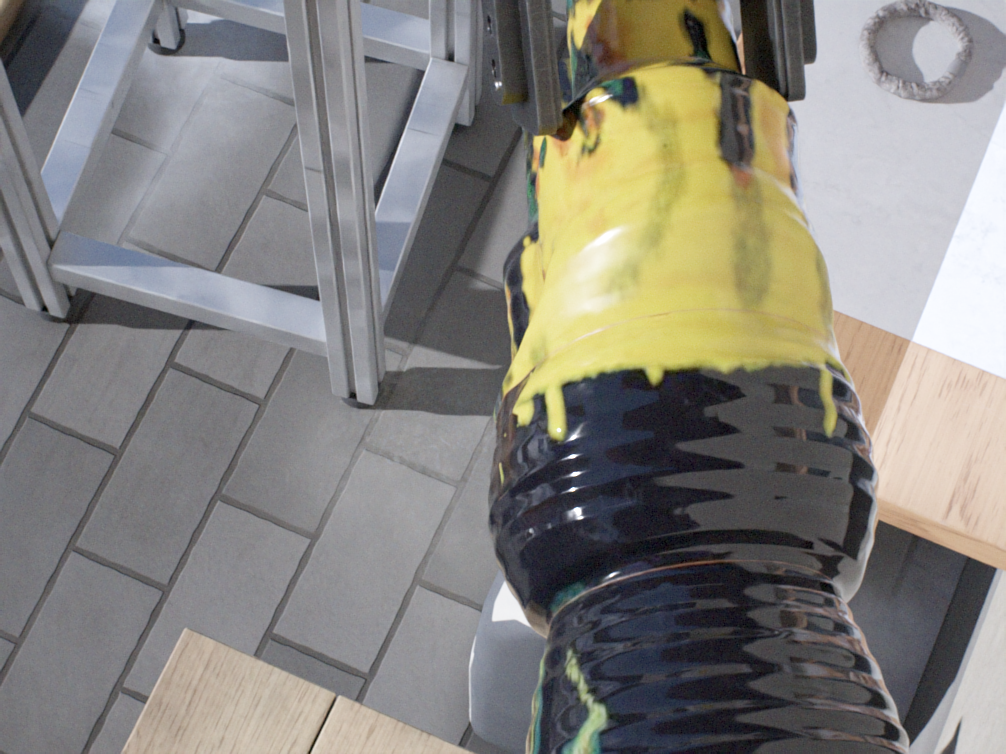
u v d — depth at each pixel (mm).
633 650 559
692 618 560
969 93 1149
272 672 1376
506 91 612
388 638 2045
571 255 597
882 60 1156
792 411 578
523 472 591
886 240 1116
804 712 544
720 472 568
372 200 1795
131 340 2152
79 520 2082
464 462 2111
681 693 547
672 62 612
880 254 1113
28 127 2239
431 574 2069
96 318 2160
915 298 1104
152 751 1356
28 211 1939
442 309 2170
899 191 1127
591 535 576
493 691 1821
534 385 598
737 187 586
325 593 2060
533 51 602
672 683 548
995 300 1105
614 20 632
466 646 2043
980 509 1064
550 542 584
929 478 1069
